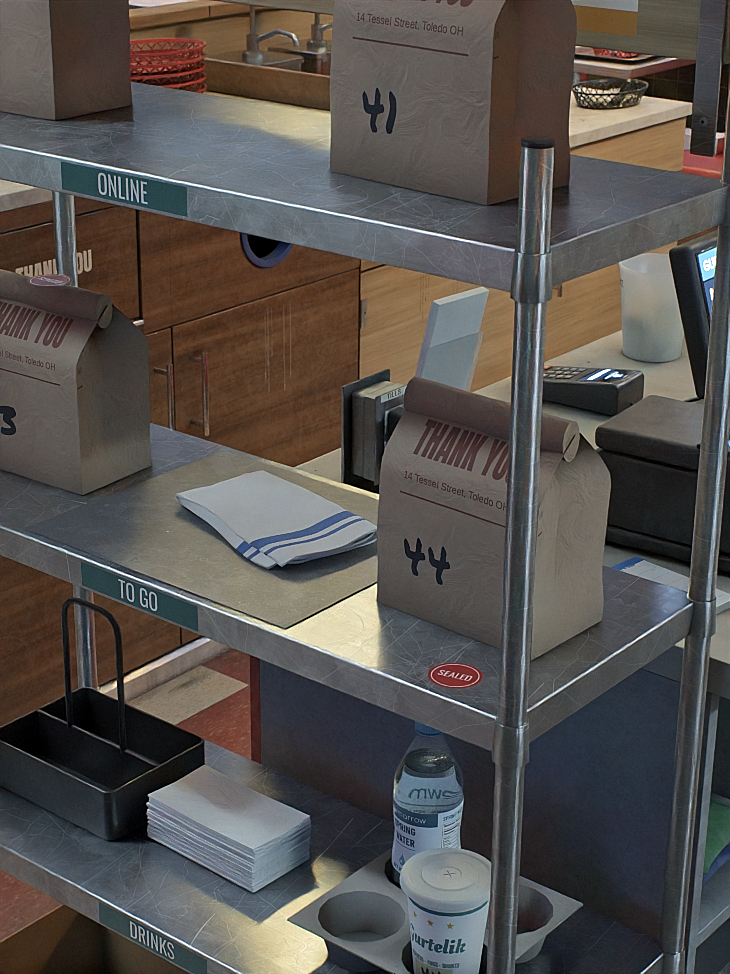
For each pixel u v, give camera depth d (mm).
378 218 1489
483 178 1527
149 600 1797
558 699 1601
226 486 1974
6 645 3384
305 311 3820
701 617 1765
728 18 1581
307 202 1538
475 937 1790
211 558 1843
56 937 2448
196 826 2043
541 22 1539
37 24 1826
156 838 2096
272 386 3796
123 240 3372
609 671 1663
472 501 1641
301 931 1942
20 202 3155
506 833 1573
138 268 3423
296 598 1759
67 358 1951
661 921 1911
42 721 2243
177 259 3488
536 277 1391
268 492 1957
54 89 1840
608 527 2124
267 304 3721
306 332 3839
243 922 1956
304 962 1893
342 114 1617
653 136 4768
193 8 4116
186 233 3490
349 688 1654
